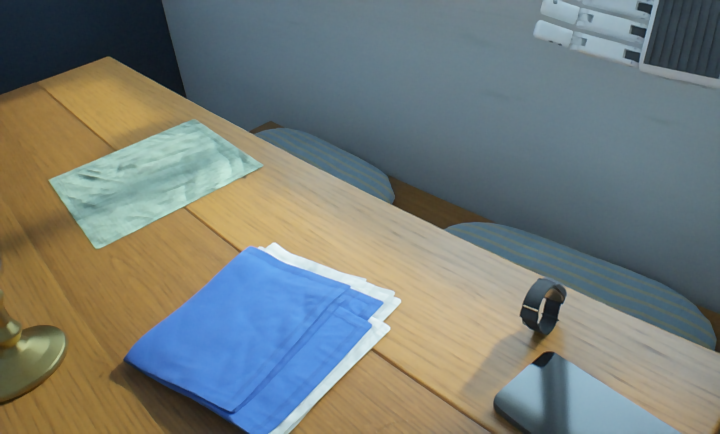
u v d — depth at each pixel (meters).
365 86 1.402
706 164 0.891
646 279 0.959
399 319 0.577
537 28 0.504
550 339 0.536
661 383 0.477
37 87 1.246
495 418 0.465
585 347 0.522
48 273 0.674
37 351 0.541
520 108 1.106
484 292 0.601
